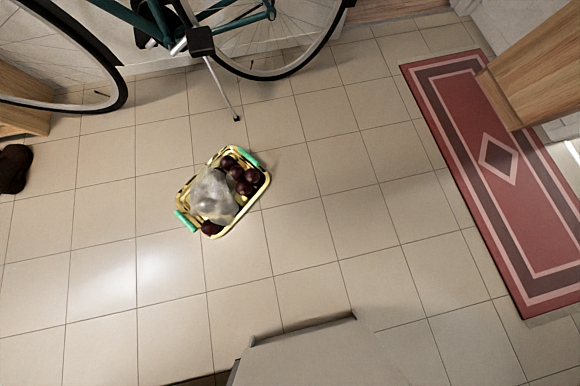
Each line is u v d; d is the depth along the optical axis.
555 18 0.580
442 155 0.746
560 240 0.654
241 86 0.840
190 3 0.646
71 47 0.695
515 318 0.595
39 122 0.752
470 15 0.954
